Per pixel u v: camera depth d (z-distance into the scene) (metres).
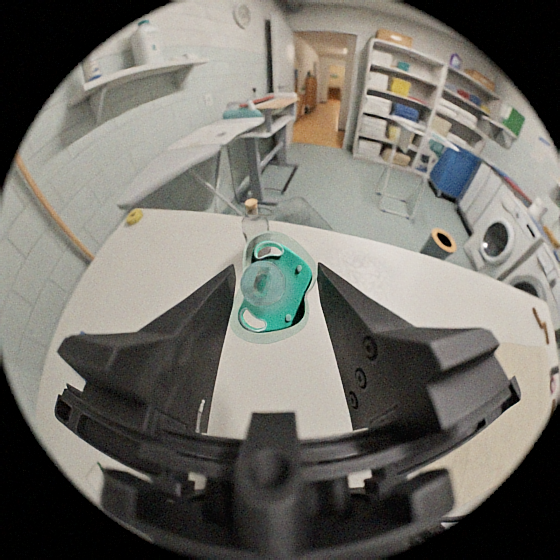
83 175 0.378
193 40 0.427
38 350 0.253
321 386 0.202
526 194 0.812
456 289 0.269
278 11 0.736
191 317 0.056
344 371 0.071
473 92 0.932
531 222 0.579
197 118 0.862
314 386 0.202
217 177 1.013
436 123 1.532
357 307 0.061
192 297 0.067
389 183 2.105
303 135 3.098
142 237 0.344
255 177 1.531
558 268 0.348
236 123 0.855
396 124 2.013
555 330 0.316
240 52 0.819
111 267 0.301
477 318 0.234
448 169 1.621
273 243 0.098
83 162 0.353
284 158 2.173
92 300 0.257
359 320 0.057
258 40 0.883
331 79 7.472
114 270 0.296
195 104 0.782
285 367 0.216
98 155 0.406
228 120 0.940
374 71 1.426
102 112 0.315
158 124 0.625
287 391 0.200
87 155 0.357
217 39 0.551
